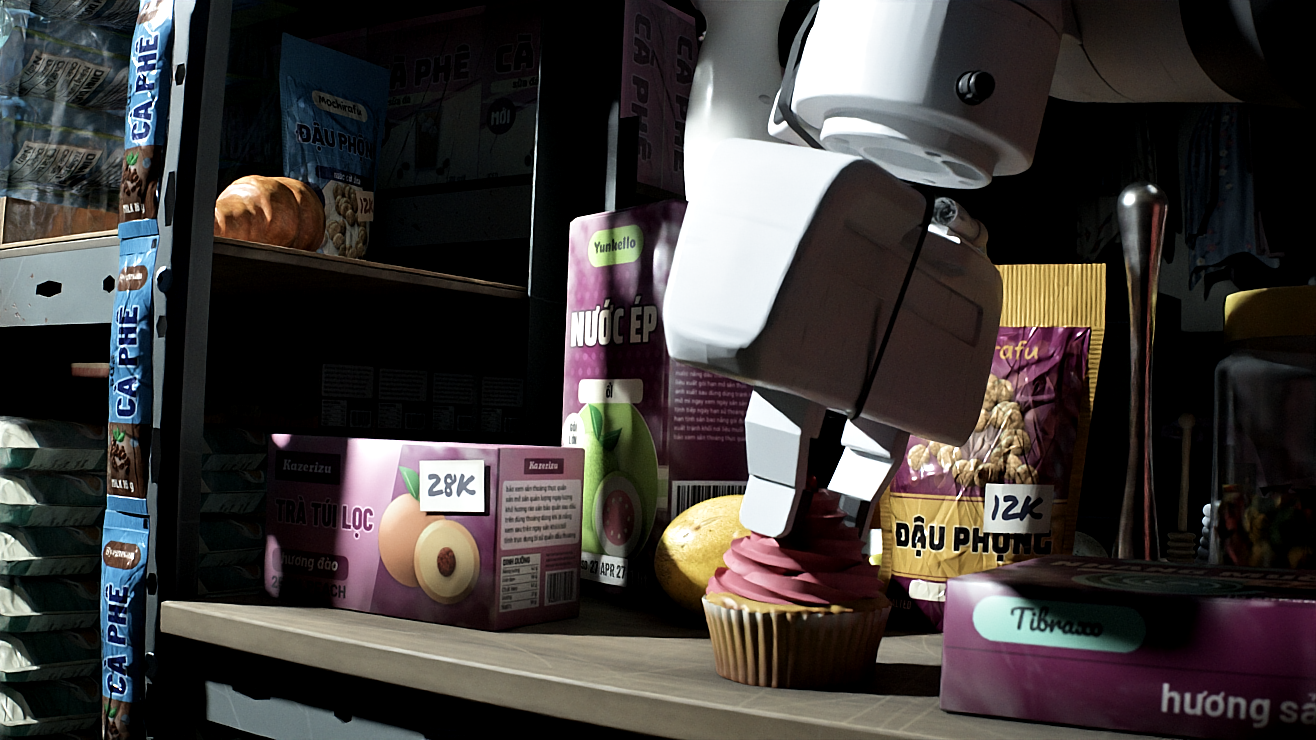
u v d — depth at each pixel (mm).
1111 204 3199
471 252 1332
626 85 974
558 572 587
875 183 400
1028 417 580
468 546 554
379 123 956
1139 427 558
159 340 609
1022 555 574
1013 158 461
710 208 401
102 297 643
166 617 577
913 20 435
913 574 592
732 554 470
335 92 912
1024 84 443
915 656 519
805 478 444
